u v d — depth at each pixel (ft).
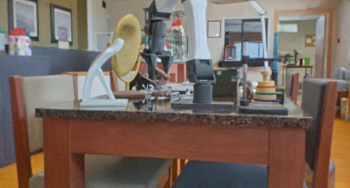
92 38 26.628
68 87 4.973
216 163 4.578
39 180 3.980
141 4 28.454
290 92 6.352
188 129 3.157
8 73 9.434
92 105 3.558
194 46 3.559
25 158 3.974
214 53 27.509
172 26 25.663
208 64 3.608
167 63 4.423
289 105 3.693
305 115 2.980
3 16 18.498
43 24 21.966
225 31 27.316
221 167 4.405
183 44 25.818
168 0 4.041
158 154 3.238
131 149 3.292
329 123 3.209
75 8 25.756
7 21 18.806
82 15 25.898
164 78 4.349
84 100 3.574
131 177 4.012
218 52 27.435
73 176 3.505
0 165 9.473
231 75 4.614
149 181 3.898
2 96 9.230
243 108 3.111
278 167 3.007
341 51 23.952
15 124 3.950
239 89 4.782
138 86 5.735
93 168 4.361
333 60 25.713
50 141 3.459
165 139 3.212
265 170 4.307
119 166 4.438
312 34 41.031
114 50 3.564
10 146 9.574
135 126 3.264
